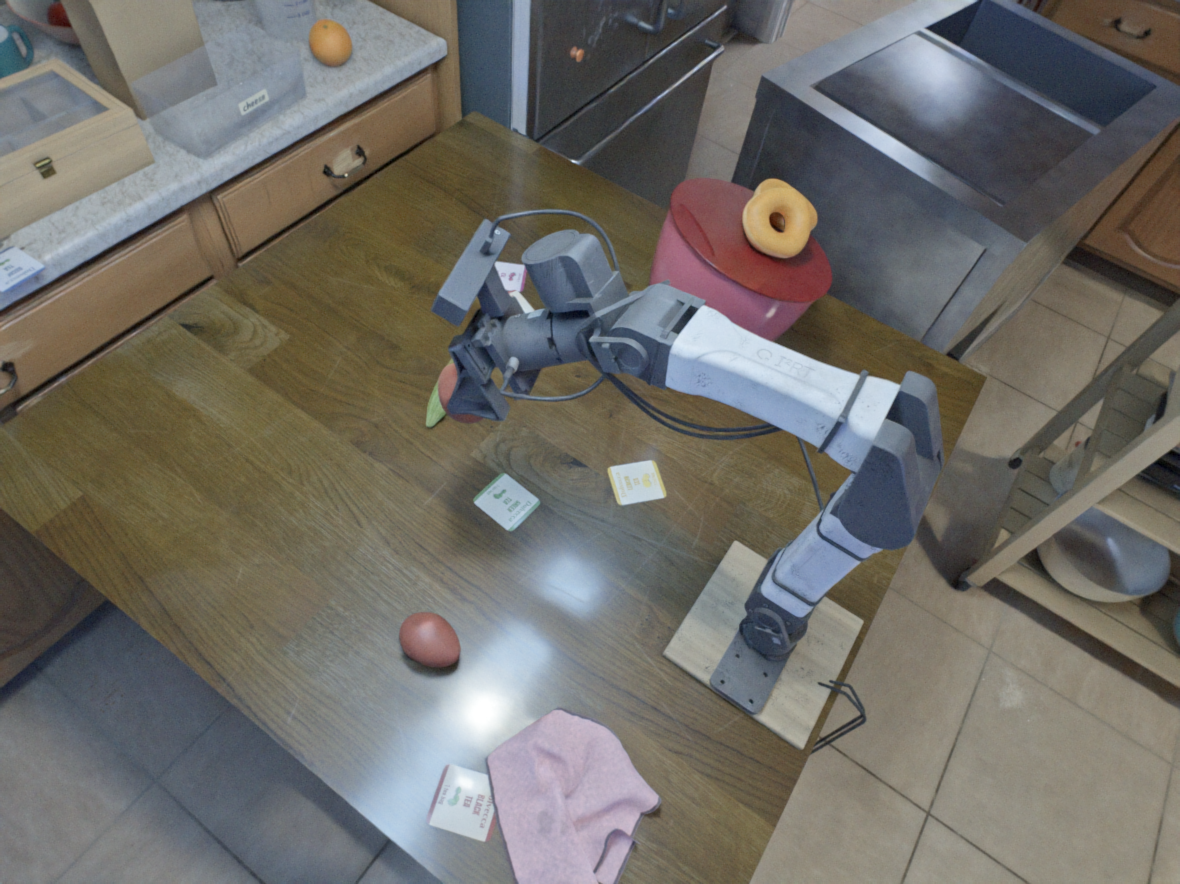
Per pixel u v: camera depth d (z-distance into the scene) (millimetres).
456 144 1468
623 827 823
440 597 949
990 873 1581
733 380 622
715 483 1089
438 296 650
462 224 1341
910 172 1517
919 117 1631
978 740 1736
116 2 1117
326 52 1346
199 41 1255
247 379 1104
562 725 874
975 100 1696
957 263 1550
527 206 1387
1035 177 1549
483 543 997
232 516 980
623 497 1055
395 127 1529
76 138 1076
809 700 914
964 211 1476
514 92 1585
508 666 909
